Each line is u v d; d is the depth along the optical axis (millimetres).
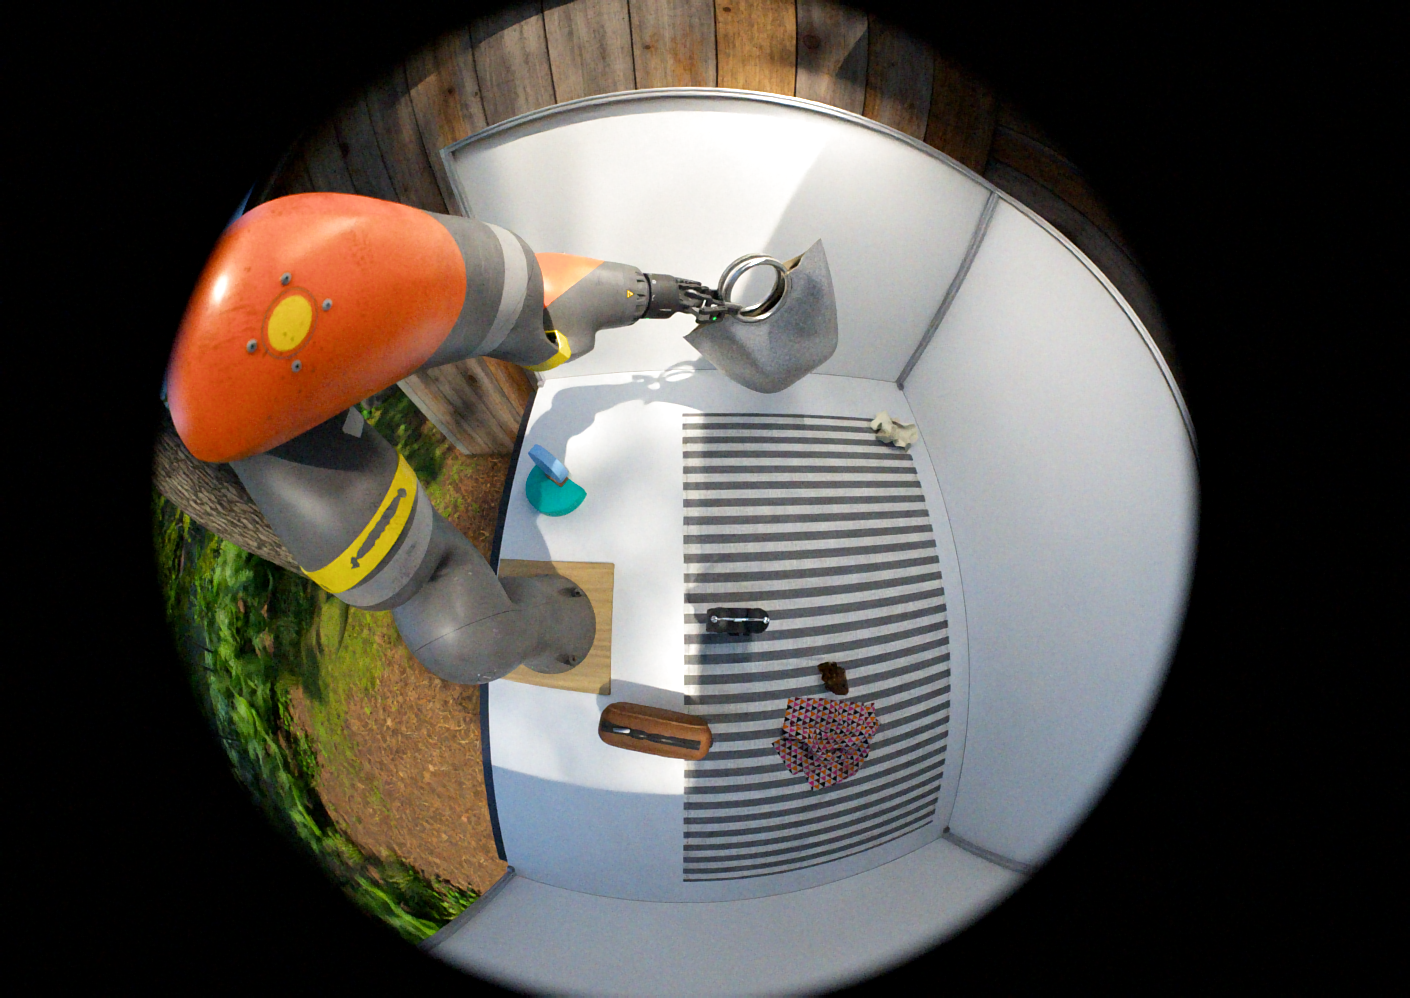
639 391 983
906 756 502
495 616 344
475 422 1656
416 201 486
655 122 328
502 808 484
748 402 950
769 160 398
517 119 261
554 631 541
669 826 485
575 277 334
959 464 712
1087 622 216
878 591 700
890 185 376
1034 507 428
